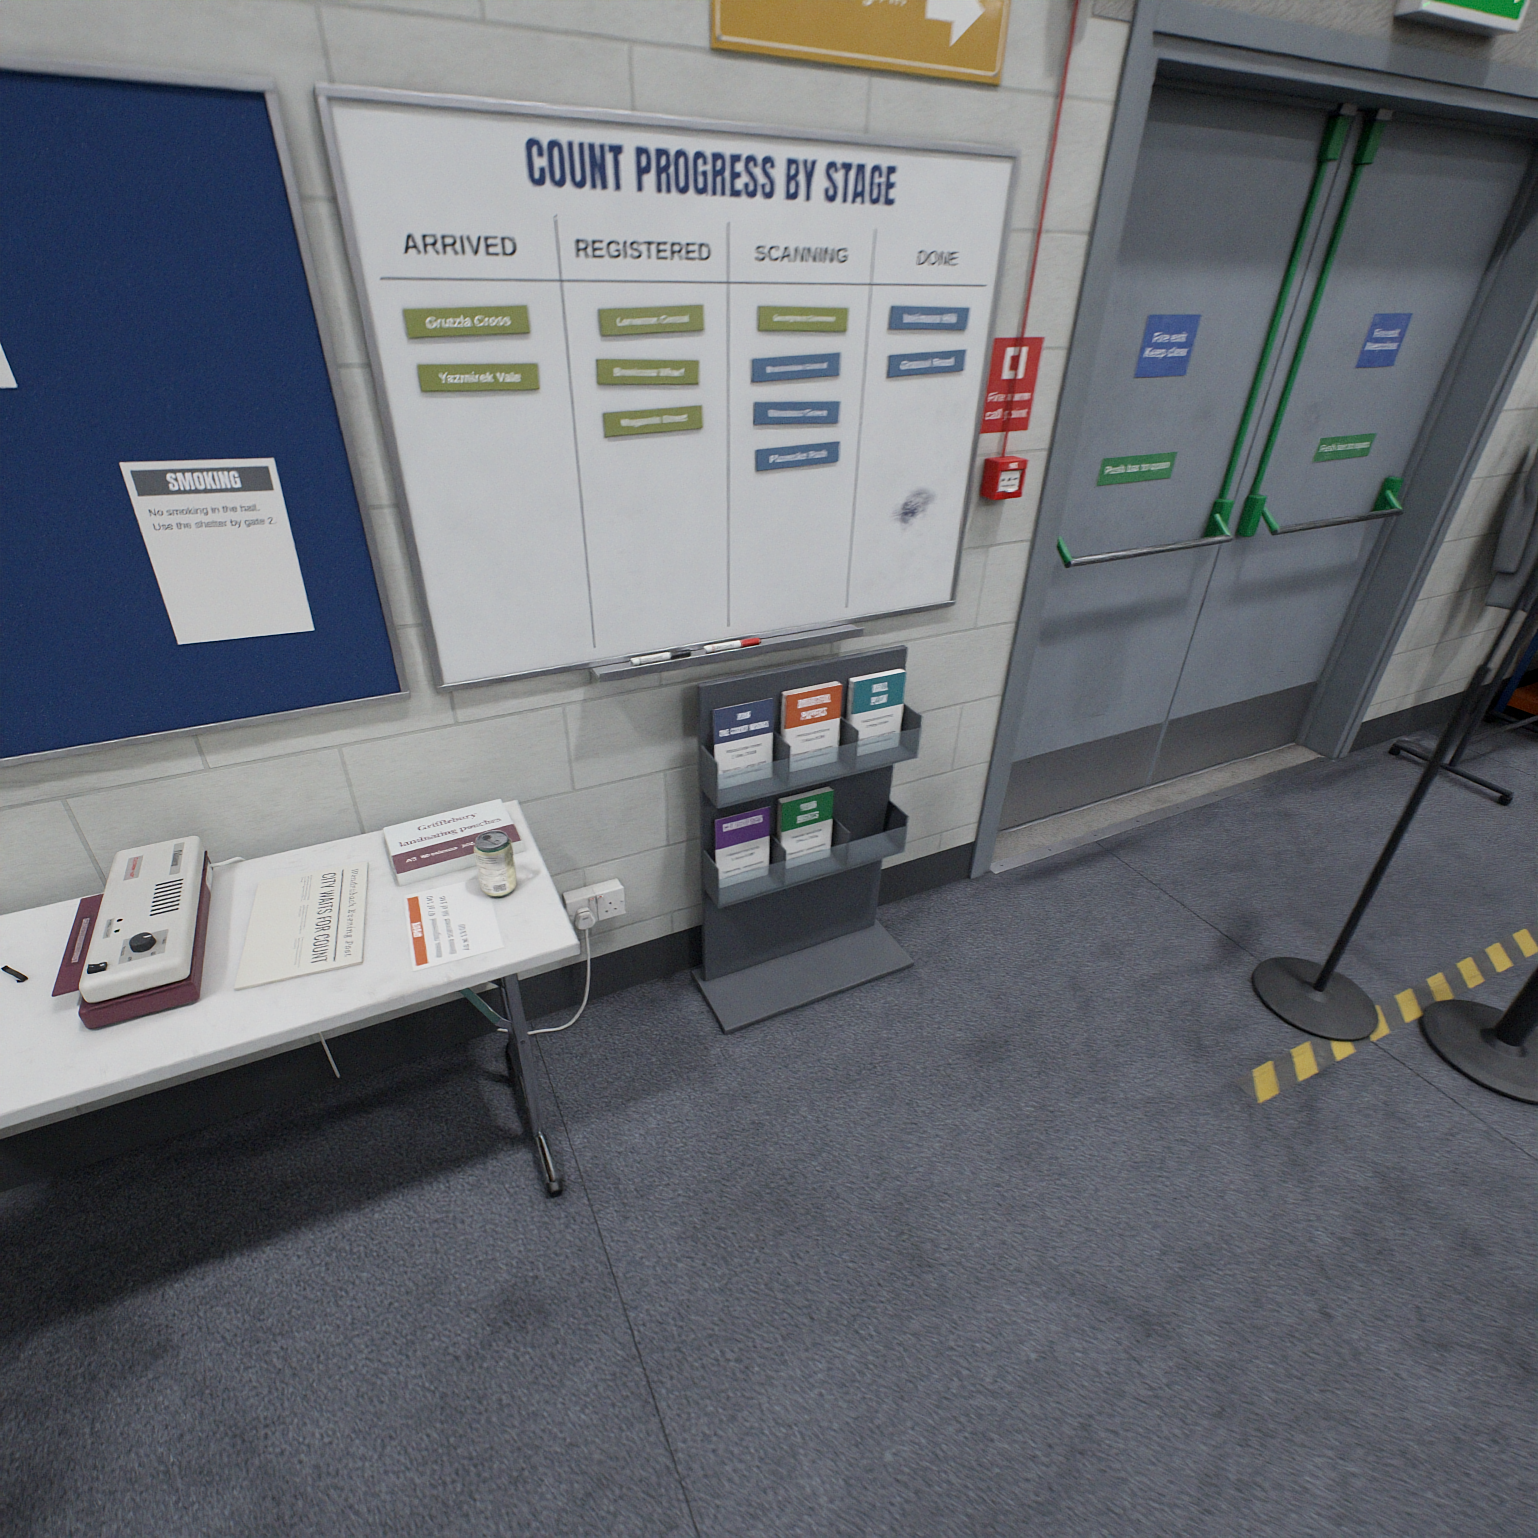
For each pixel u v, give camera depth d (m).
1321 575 3.115
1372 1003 2.313
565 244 1.400
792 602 1.940
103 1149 1.850
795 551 1.878
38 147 1.090
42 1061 1.216
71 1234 1.718
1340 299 2.480
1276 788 3.299
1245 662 3.169
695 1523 1.345
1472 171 2.466
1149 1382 1.526
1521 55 2.129
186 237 1.193
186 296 1.223
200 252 1.207
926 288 1.716
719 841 2.059
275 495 1.389
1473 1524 1.361
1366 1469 1.421
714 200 1.467
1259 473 2.674
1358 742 3.546
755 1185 1.838
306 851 1.655
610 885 2.098
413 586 1.569
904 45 1.489
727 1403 1.486
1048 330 1.908
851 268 1.629
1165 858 2.892
